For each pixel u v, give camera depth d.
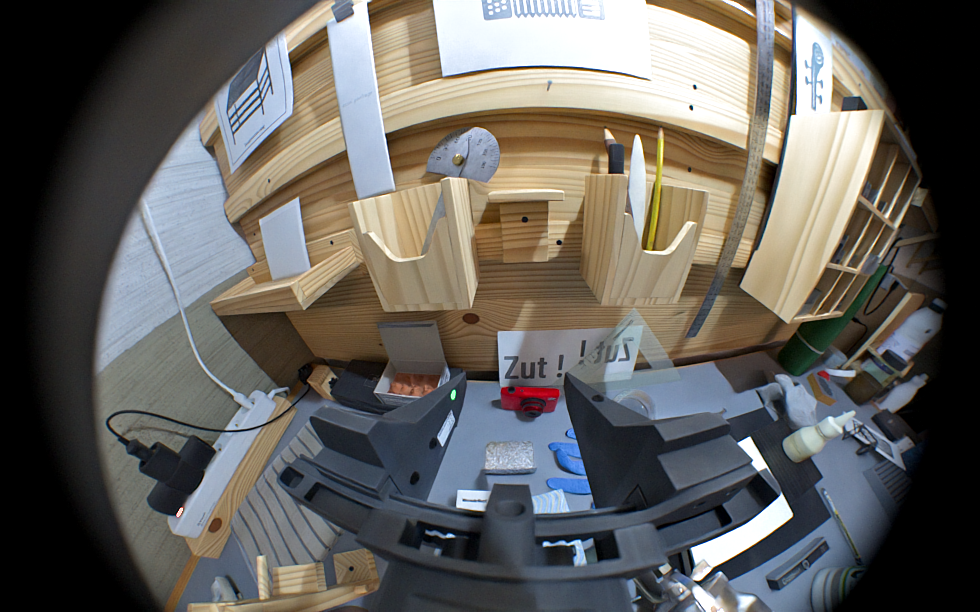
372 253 0.167
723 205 0.156
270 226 0.217
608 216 0.140
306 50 0.087
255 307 0.170
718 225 0.173
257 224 0.238
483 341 0.344
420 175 0.202
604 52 0.087
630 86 0.103
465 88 0.129
